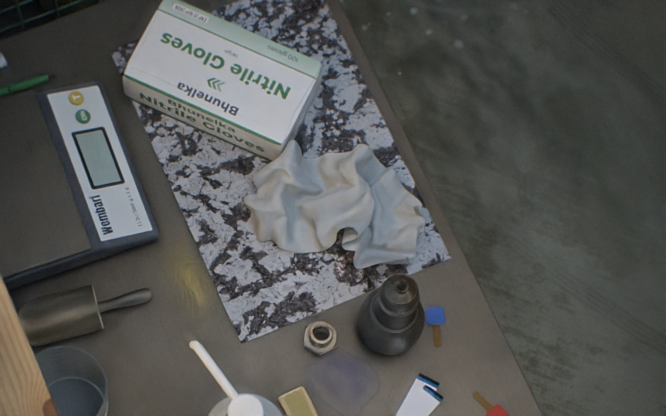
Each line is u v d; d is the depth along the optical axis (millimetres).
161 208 2039
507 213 3006
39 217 1972
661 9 3122
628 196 3019
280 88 2011
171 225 2033
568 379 2924
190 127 2066
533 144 3044
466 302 2013
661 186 3026
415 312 1915
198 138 2063
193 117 2031
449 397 1981
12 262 1956
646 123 3059
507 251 2986
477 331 2004
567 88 3075
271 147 2008
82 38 2099
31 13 2404
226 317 2003
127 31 2103
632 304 2963
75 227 1969
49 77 2077
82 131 2024
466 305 2012
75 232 1967
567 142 3046
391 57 3086
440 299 2014
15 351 1676
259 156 2054
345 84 2086
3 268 1954
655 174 3032
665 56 3096
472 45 3095
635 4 3124
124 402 1972
